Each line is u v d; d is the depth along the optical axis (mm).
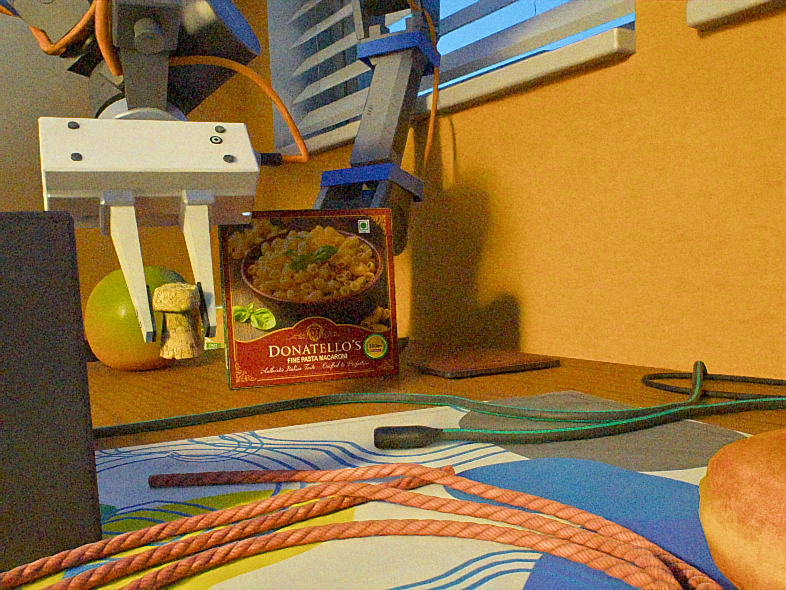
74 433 229
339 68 1249
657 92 595
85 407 230
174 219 461
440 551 221
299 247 550
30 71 1115
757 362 539
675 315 594
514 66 700
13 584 208
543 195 709
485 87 736
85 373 231
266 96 1227
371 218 564
